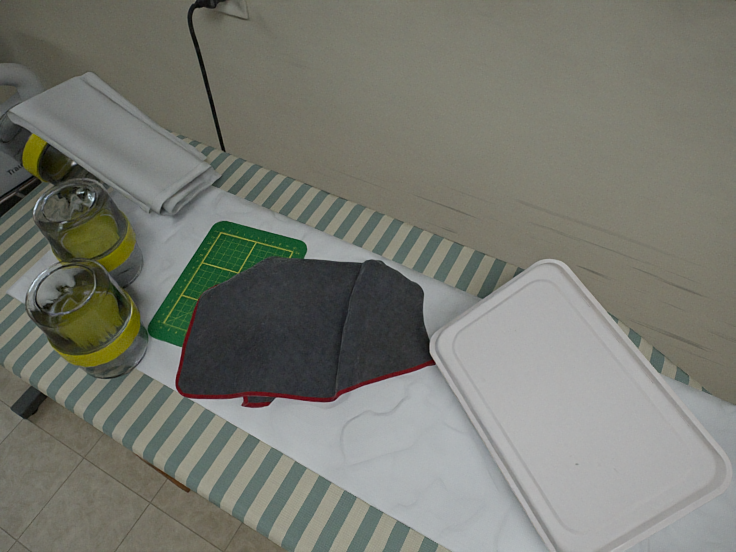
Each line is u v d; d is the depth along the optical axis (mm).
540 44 558
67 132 655
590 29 522
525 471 454
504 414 476
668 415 423
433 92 670
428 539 492
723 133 531
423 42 625
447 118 689
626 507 412
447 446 537
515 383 482
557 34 542
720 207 591
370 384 578
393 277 598
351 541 492
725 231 609
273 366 569
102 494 1366
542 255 786
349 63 702
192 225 714
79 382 591
